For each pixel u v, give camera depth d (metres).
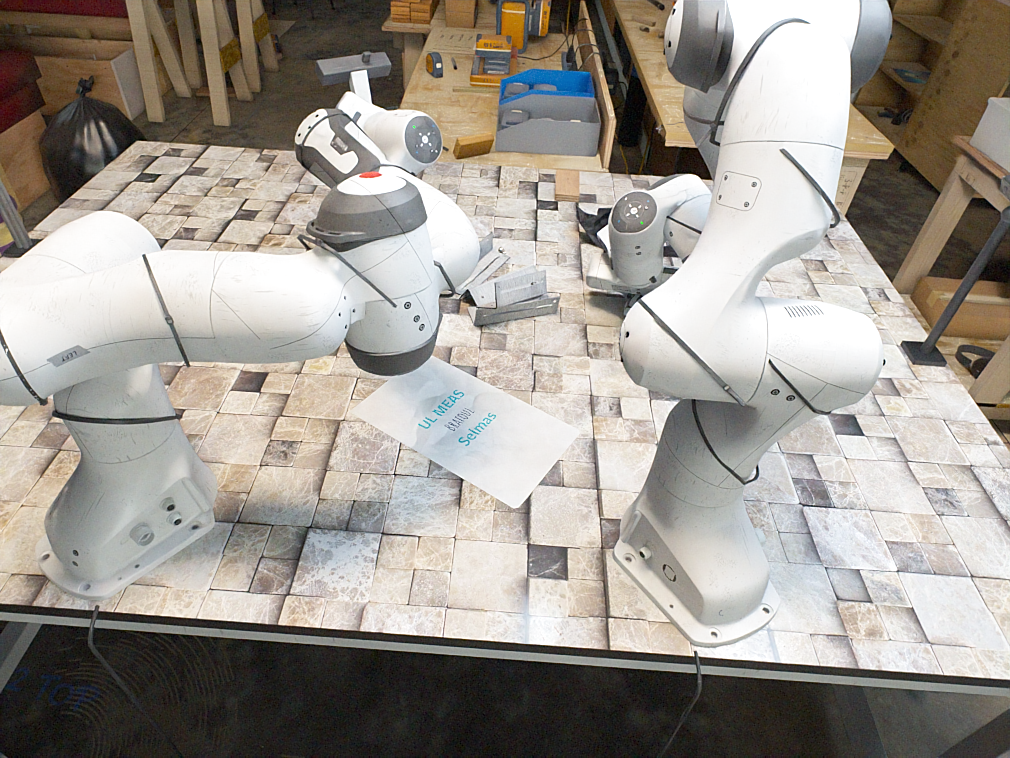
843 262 1.441
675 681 1.576
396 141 0.966
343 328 0.627
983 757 0.970
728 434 0.691
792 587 0.834
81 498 0.771
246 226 1.436
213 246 1.369
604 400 1.076
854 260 1.450
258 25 4.259
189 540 0.837
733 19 0.620
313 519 0.877
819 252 1.469
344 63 1.066
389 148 0.986
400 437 0.991
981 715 1.550
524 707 1.515
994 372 1.998
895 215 3.466
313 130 0.922
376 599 0.795
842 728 1.513
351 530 0.867
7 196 1.249
